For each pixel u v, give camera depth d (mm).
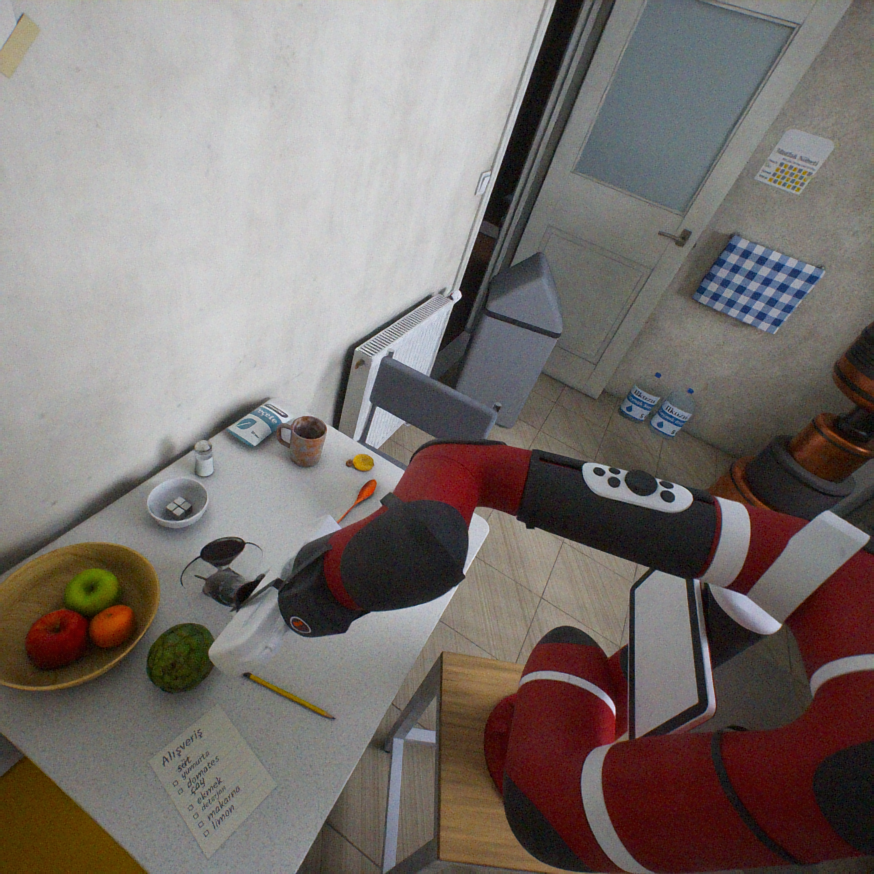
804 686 1947
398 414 1506
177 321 903
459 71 1332
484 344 2393
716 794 416
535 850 574
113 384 847
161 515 954
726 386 2879
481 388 2551
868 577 423
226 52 724
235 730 737
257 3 729
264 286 1071
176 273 846
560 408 2969
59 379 753
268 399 1325
